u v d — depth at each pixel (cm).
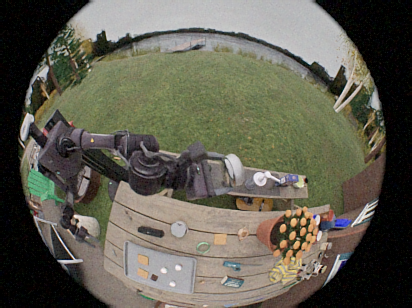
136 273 26.9
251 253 39.1
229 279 28.4
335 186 122.5
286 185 84.9
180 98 215.9
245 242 43.2
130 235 40.8
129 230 42.4
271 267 31.1
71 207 24.7
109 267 22.9
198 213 52.0
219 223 49.4
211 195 23.3
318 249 26.8
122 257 31.3
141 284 22.3
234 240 44.2
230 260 37.6
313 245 31.5
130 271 26.6
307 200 117.1
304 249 16.1
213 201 122.4
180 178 19.1
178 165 20.5
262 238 37.0
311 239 16.6
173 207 52.8
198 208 53.4
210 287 26.9
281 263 30.4
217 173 95.8
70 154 28.9
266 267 31.9
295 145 171.8
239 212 52.6
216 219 50.6
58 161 21.7
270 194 86.1
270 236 34.6
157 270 31.3
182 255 38.9
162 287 23.8
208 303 17.7
